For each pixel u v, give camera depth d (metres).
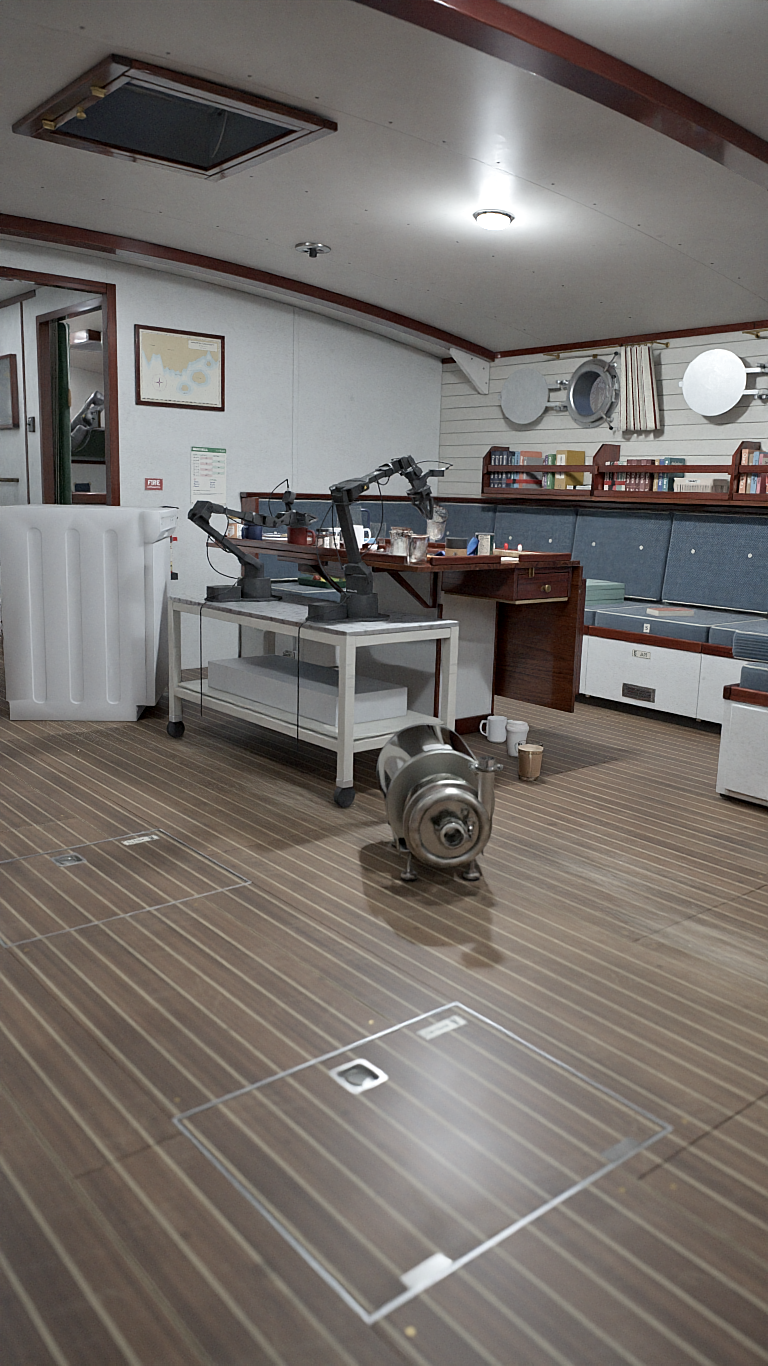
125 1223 1.361
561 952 2.203
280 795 3.267
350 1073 1.732
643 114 2.645
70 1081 1.680
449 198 3.598
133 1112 1.602
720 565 4.786
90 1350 1.161
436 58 2.494
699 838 2.967
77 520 4.051
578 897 2.507
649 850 2.854
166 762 3.615
